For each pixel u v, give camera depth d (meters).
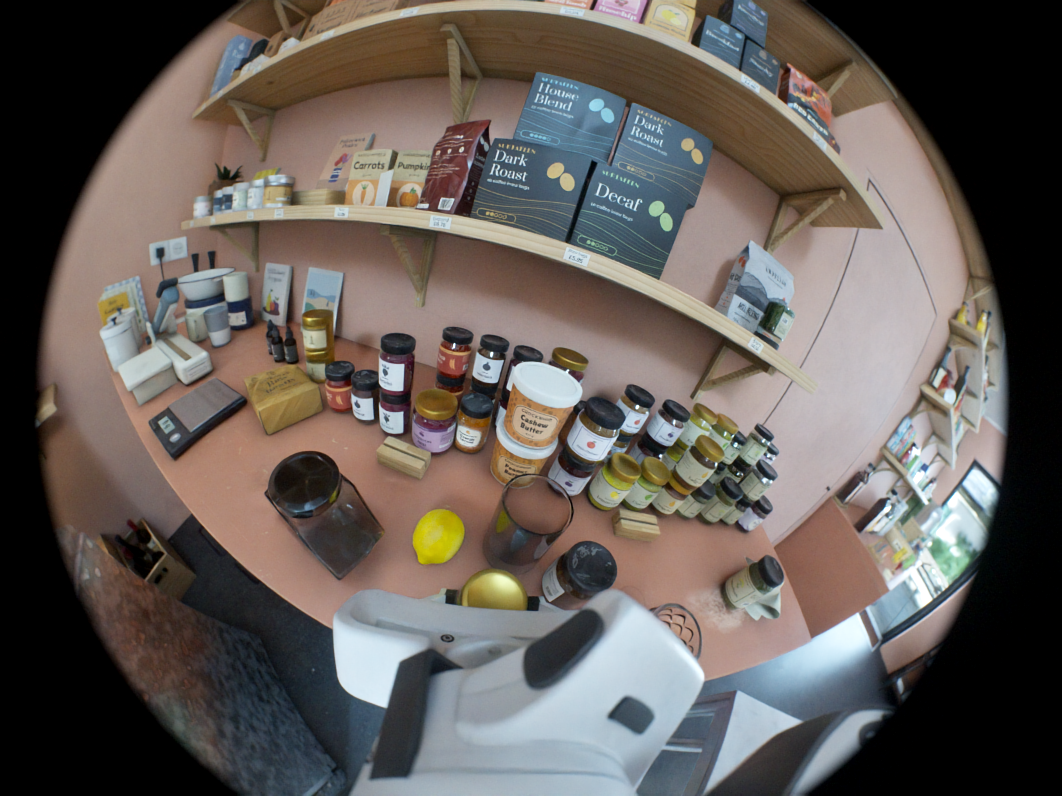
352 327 0.649
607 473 0.405
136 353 0.219
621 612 0.059
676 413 0.436
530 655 0.060
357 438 0.393
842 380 0.469
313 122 0.333
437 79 0.298
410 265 0.459
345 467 0.338
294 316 0.655
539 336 0.596
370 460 0.367
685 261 0.453
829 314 0.400
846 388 0.475
